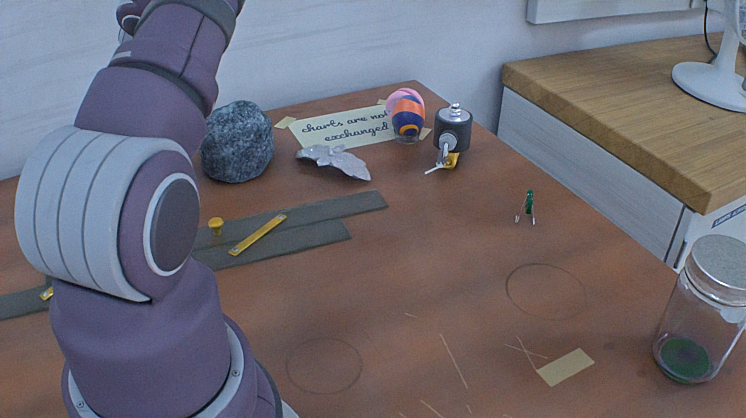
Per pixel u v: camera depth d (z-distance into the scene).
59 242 0.228
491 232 0.680
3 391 0.463
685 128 0.918
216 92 0.283
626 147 0.885
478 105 1.126
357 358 0.529
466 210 0.712
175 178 0.246
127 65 0.258
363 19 0.911
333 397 0.494
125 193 0.226
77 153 0.232
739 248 0.474
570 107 0.966
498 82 1.120
